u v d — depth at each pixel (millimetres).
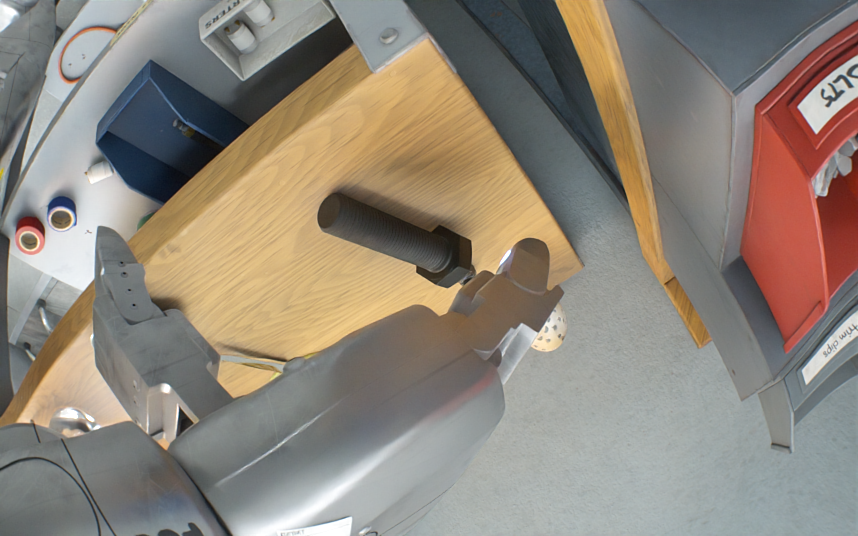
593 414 463
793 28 104
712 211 195
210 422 104
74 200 587
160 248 272
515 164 329
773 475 330
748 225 187
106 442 84
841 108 98
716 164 159
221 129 555
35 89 365
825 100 101
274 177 263
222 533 84
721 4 120
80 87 472
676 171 218
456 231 365
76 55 804
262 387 113
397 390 113
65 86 844
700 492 377
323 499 95
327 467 98
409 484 109
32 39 377
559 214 550
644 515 398
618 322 483
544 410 487
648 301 475
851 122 96
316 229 308
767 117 115
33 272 1263
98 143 506
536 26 358
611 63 196
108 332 127
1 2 390
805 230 120
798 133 108
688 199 225
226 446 99
